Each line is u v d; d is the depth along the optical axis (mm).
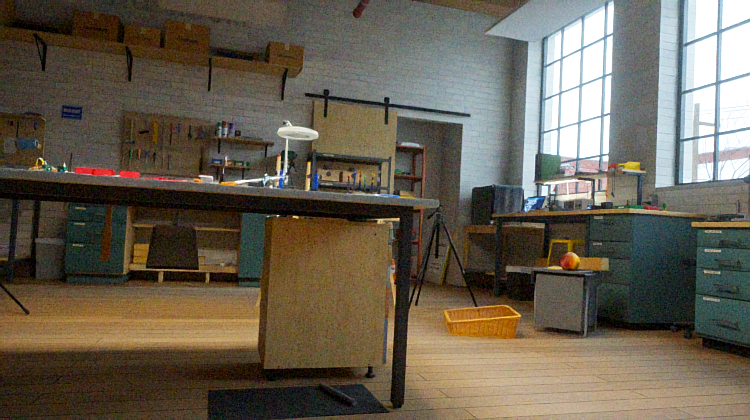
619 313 3869
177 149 5686
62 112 5399
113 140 5535
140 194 1622
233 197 1702
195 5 5072
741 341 3028
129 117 5554
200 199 1673
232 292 4797
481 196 6364
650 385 2328
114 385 1937
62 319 3127
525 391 2135
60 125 5394
